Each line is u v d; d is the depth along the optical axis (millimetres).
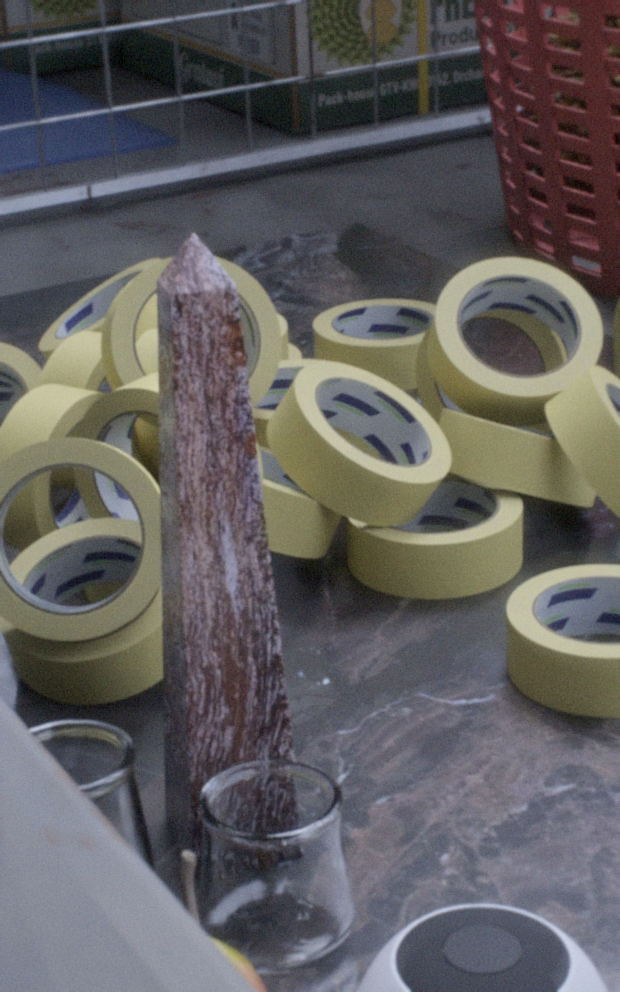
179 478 841
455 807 957
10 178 2065
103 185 1935
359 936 869
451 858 919
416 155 2075
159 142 2165
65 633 1028
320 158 2043
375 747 1010
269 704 892
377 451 1223
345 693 1061
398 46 2188
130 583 1028
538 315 1289
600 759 990
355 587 1174
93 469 1026
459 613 1138
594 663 1014
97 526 1107
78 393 1192
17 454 1025
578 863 911
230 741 893
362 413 1216
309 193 1962
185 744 893
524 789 969
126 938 279
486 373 1224
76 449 1026
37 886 291
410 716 1037
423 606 1148
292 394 1158
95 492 1134
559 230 1647
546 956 699
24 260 1803
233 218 1895
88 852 298
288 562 1208
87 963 274
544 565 1189
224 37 2253
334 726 1031
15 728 333
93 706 1061
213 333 823
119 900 287
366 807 961
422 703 1048
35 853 299
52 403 1182
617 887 893
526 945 702
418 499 1161
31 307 1672
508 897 890
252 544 862
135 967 273
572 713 1031
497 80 1674
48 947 278
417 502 1163
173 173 1968
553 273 1266
